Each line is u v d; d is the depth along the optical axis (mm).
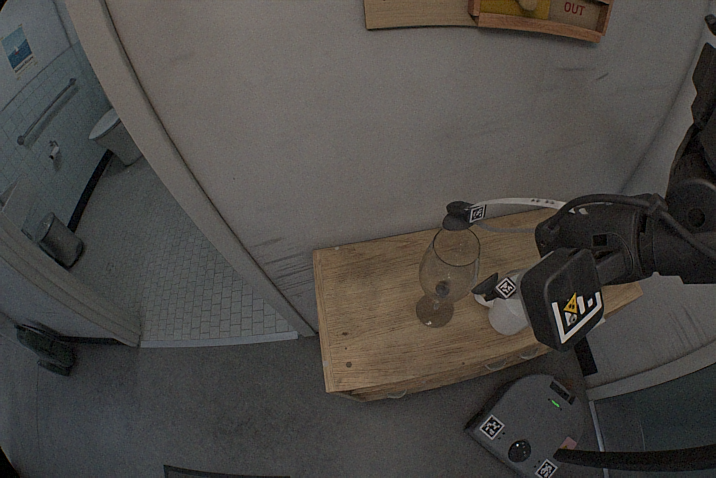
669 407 421
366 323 518
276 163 416
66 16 963
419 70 333
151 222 1477
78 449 636
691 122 354
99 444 698
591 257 144
